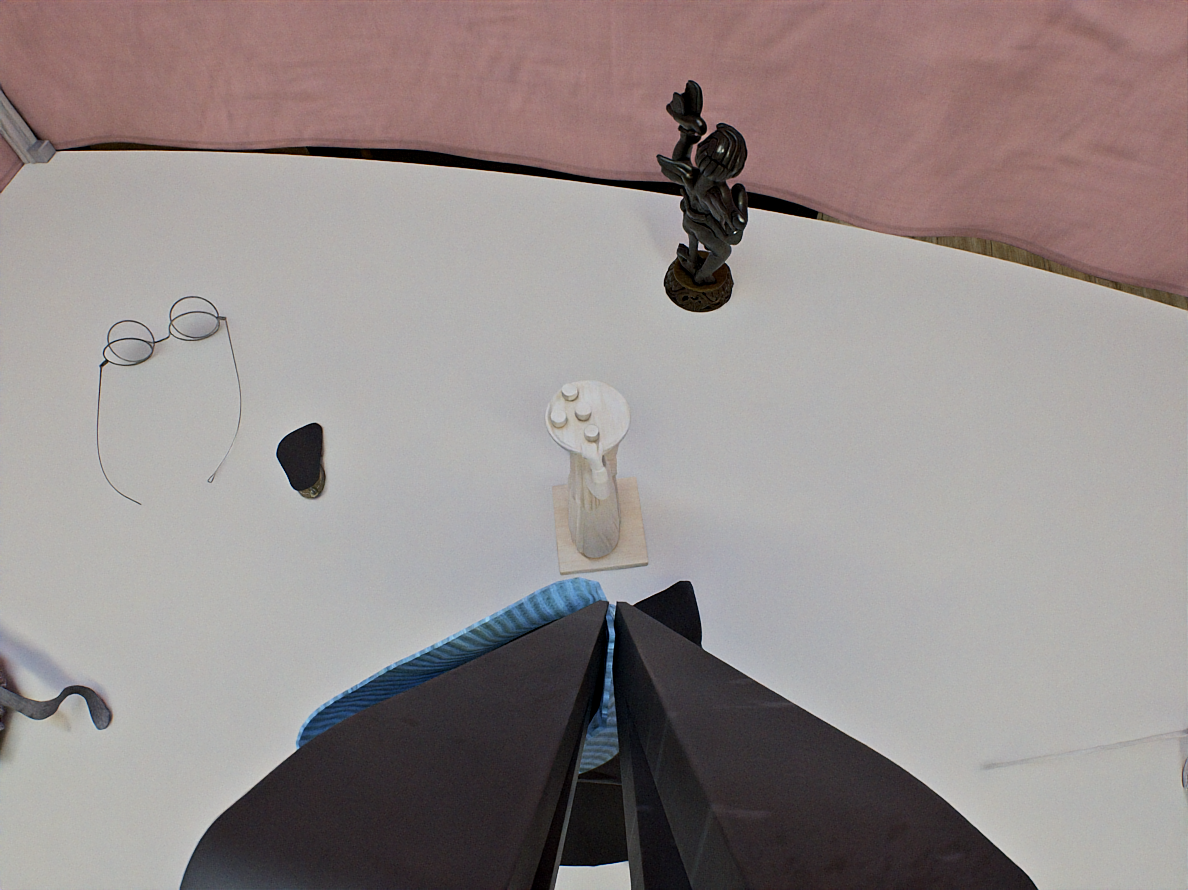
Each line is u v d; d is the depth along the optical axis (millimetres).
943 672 337
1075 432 399
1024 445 396
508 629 121
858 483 388
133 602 364
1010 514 376
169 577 371
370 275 470
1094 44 323
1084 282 456
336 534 382
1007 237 468
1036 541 368
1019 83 356
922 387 417
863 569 365
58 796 310
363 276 470
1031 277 458
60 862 293
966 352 428
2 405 433
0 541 382
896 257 466
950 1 319
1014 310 444
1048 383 417
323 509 389
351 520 386
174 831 305
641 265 466
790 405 413
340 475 399
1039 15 315
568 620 95
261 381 432
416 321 450
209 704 337
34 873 289
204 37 444
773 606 358
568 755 70
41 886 287
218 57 461
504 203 498
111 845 299
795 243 473
